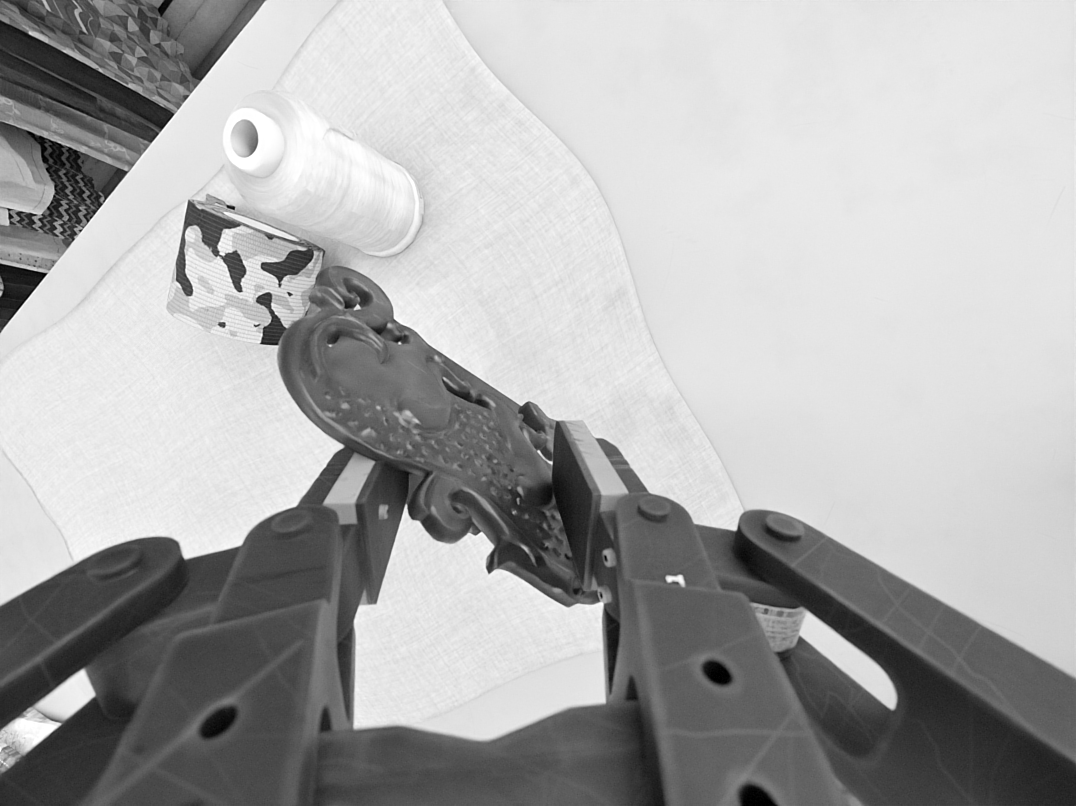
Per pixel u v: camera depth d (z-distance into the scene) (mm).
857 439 164
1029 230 142
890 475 163
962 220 147
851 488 167
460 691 231
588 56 172
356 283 110
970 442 155
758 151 160
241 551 53
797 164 157
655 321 179
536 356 194
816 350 164
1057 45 134
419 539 226
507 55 180
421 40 188
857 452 165
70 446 295
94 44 777
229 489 258
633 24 166
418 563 228
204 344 248
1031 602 156
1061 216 139
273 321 188
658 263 175
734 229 166
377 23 192
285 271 182
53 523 314
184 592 53
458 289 200
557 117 178
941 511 160
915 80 145
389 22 190
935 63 143
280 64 211
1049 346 145
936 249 150
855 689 58
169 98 881
